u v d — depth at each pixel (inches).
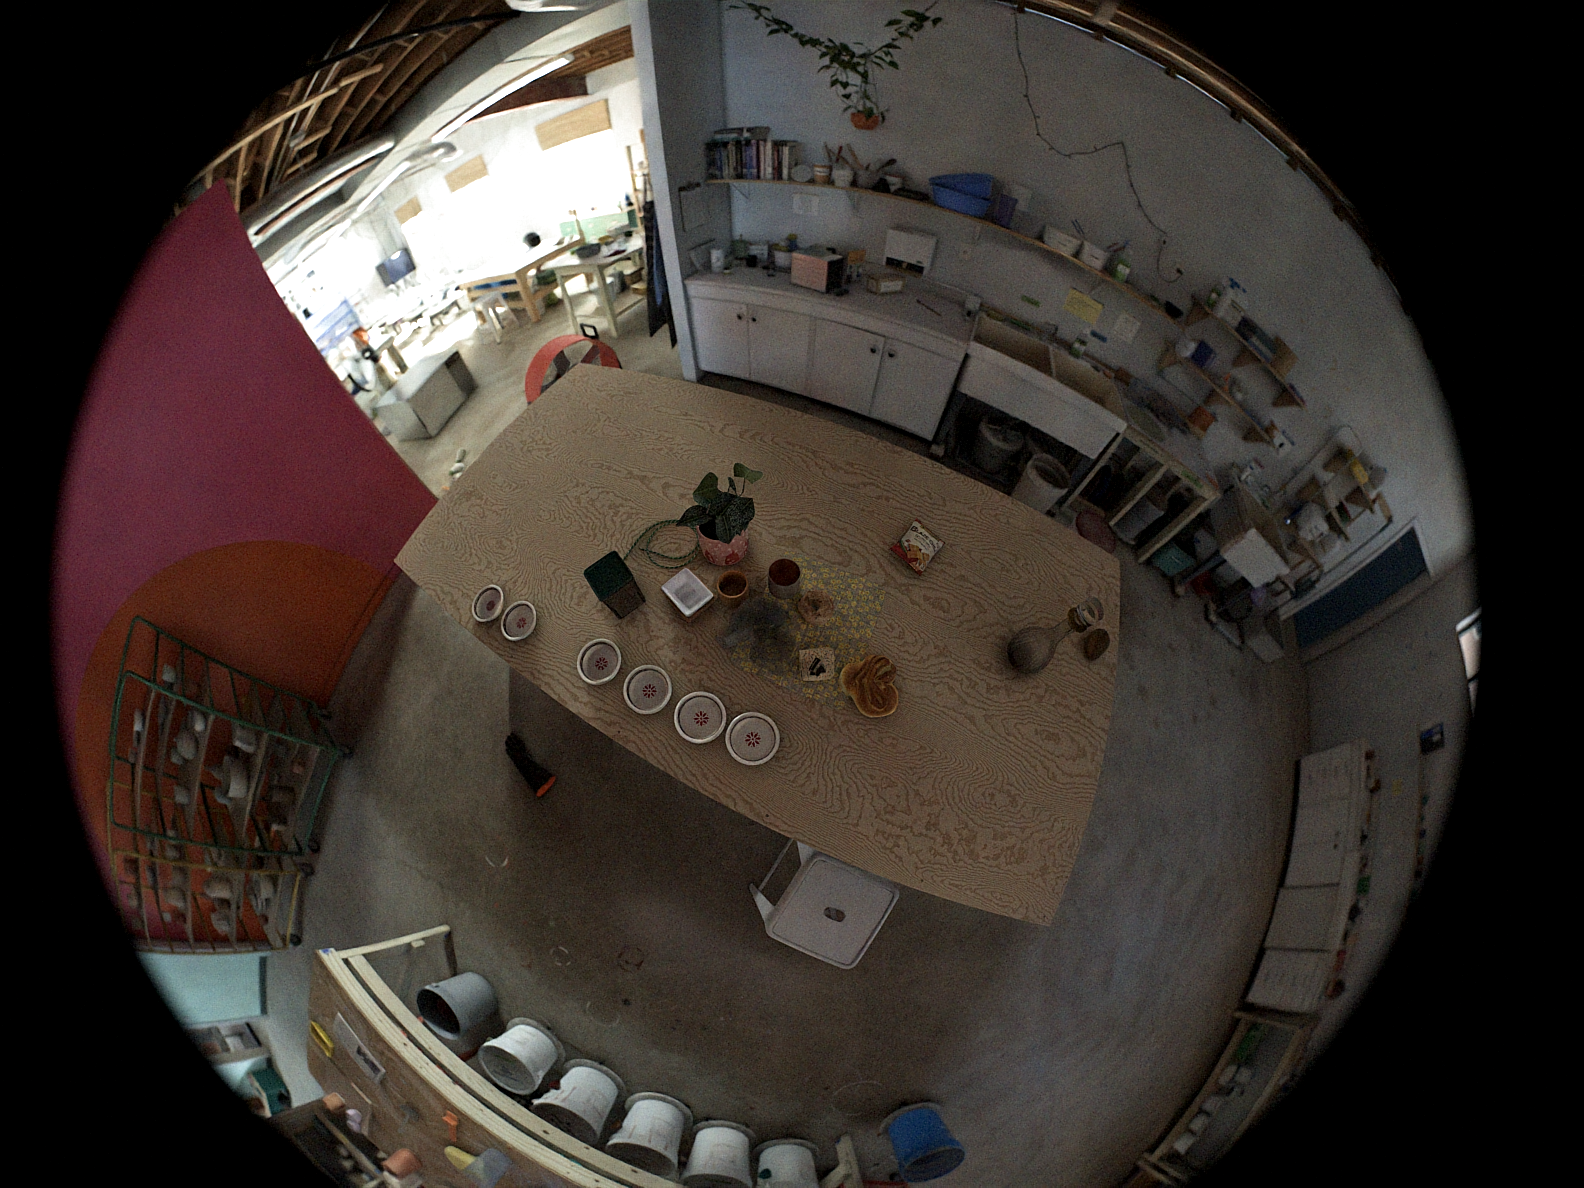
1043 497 79.95
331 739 58.50
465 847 58.36
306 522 52.30
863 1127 32.16
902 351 76.54
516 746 66.71
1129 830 56.07
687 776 33.54
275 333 24.70
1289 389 25.43
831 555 42.60
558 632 39.34
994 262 61.65
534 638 39.07
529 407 56.40
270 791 40.08
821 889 38.12
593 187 146.20
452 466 102.27
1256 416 41.33
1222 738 60.75
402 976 33.80
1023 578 41.31
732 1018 46.85
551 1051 36.93
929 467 48.19
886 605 40.11
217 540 28.83
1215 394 46.99
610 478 48.01
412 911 49.99
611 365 94.93
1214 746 60.32
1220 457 58.08
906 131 41.12
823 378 93.63
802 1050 43.33
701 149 52.89
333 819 55.81
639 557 42.88
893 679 35.43
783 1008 47.80
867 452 49.14
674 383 56.38
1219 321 34.03
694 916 55.82
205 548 25.90
